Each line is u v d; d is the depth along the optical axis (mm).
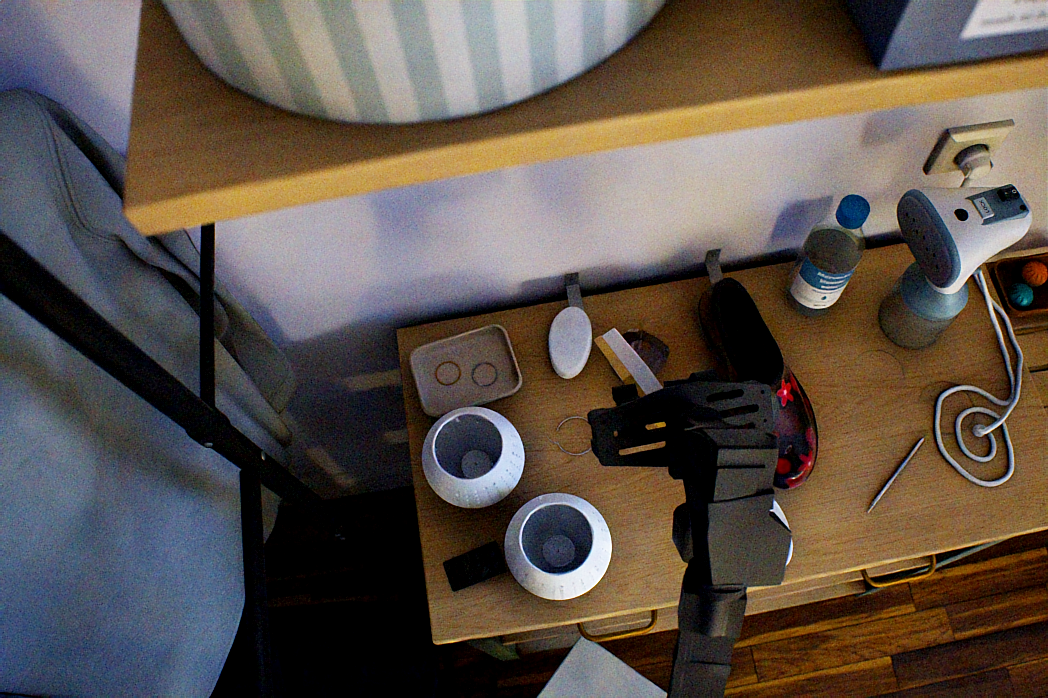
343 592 1776
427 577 988
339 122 360
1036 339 1143
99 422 738
